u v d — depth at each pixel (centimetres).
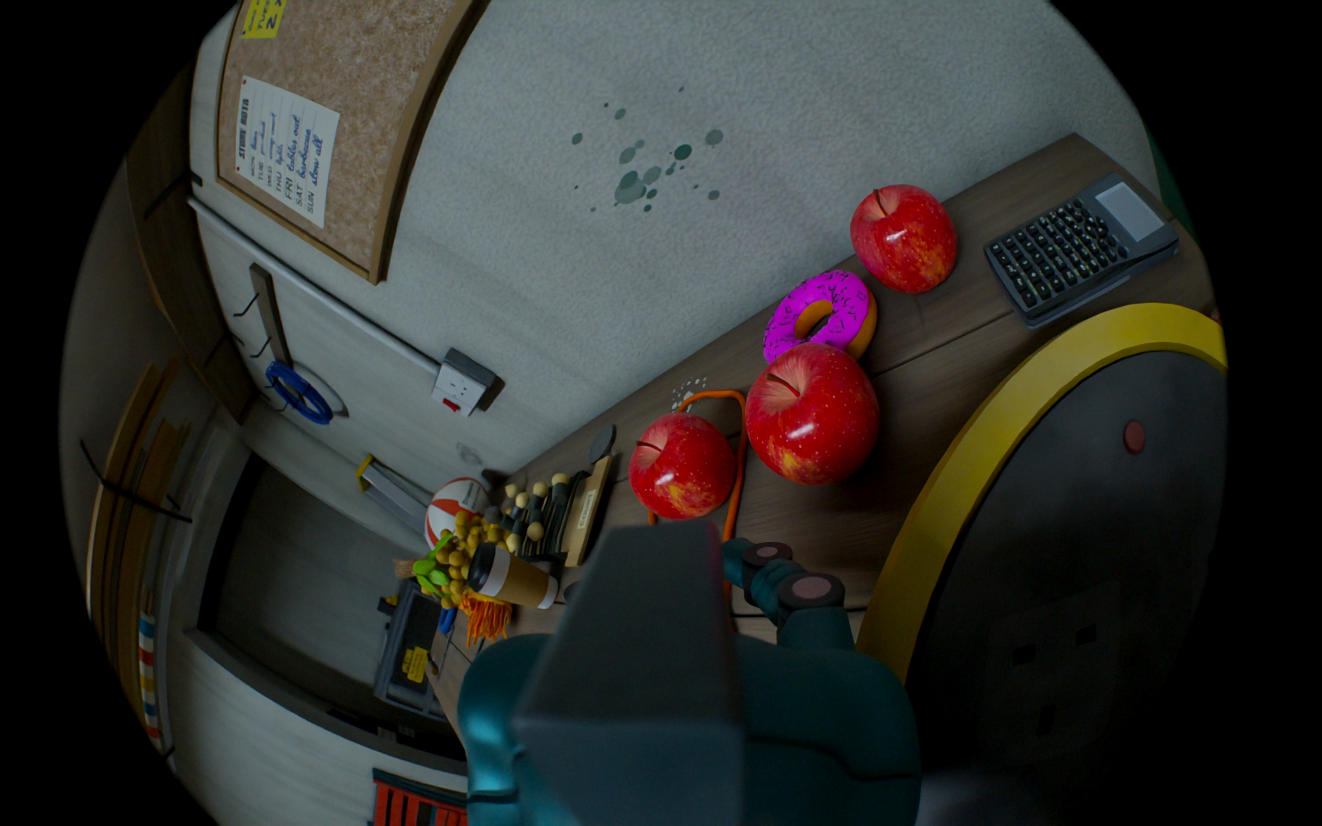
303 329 64.0
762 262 35.9
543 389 63.2
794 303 30.2
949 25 8.9
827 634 8.8
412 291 49.2
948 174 21.0
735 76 21.0
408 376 70.0
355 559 201.8
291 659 141.4
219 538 120.4
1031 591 6.1
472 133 28.3
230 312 64.7
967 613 7.6
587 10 17.2
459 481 88.1
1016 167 15.6
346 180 31.6
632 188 32.2
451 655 70.3
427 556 66.1
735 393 35.7
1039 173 13.2
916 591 9.5
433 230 39.4
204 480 90.0
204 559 84.3
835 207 28.5
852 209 28.0
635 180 31.3
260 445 117.5
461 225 38.5
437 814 88.4
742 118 24.1
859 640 10.8
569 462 65.3
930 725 6.4
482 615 47.8
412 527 158.5
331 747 85.8
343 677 162.2
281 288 52.6
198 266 43.7
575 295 45.1
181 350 61.8
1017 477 8.1
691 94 23.2
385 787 84.9
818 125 22.6
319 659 156.3
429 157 30.6
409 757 112.6
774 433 20.3
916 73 14.8
